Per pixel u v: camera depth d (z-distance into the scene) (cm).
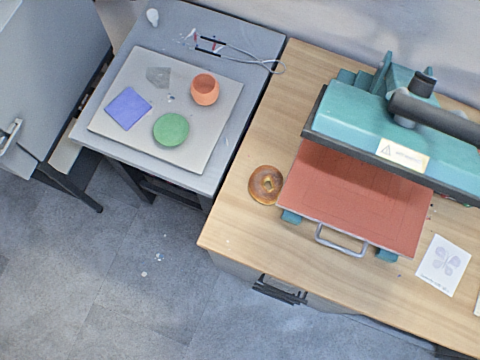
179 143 113.7
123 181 198.5
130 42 127.3
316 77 123.7
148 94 120.4
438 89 123.3
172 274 186.4
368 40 117.1
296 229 111.0
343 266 108.2
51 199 196.0
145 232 191.7
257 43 127.0
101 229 192.1
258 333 179.4
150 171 116.3
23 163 123.2
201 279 185.9
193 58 125.5
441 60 111.6
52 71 117.7
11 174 199.6
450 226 111.1
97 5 156.3
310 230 110.9
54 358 175.8
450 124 56.7
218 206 112.7
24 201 195.8
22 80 106.7
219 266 164.7
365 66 124.9
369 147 73.4
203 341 178.4
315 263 108.5
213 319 181.0
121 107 118.4
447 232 110.6
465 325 103.7
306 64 124.9
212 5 130.7
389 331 170.0
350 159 105.8
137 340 178.4
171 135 116.3
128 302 182.9
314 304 153.2
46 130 126.5
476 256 108.8
